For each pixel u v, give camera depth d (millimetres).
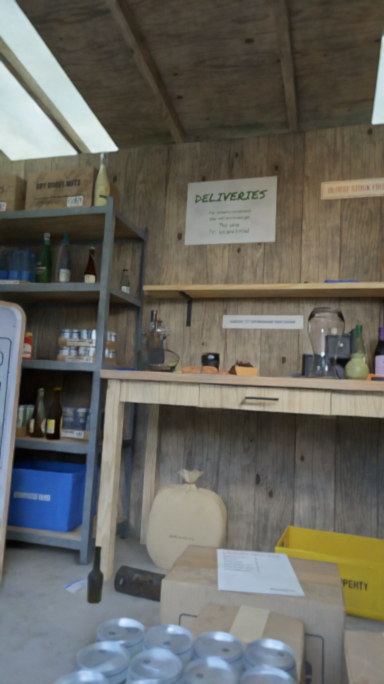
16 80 2404
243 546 2411
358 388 1765
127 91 2514
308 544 2170
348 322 2393
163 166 2778
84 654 481
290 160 2571
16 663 1374
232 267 2593
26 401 2852
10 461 1912
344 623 801
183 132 2769
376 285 2185
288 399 1858
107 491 2017
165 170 2772
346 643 722
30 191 2551
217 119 2666
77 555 2260
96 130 2890
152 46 2219
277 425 2432
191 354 2601
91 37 2200
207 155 2709
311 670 800
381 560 2067
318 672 798
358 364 1839
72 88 2562
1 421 1933
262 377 1867
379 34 2062
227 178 2660
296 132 2580
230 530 2438
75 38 2214
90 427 2209
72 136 2837
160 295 2620
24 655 1415
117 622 549
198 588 854
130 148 2997
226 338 2557
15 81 2550
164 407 2610
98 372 2230
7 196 2591
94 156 2915
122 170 2850
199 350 2591
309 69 2273
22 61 2410
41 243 2927
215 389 1943
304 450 2382
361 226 2429
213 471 2496
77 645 1482
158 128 2785
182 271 2671
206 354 2070
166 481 2559
